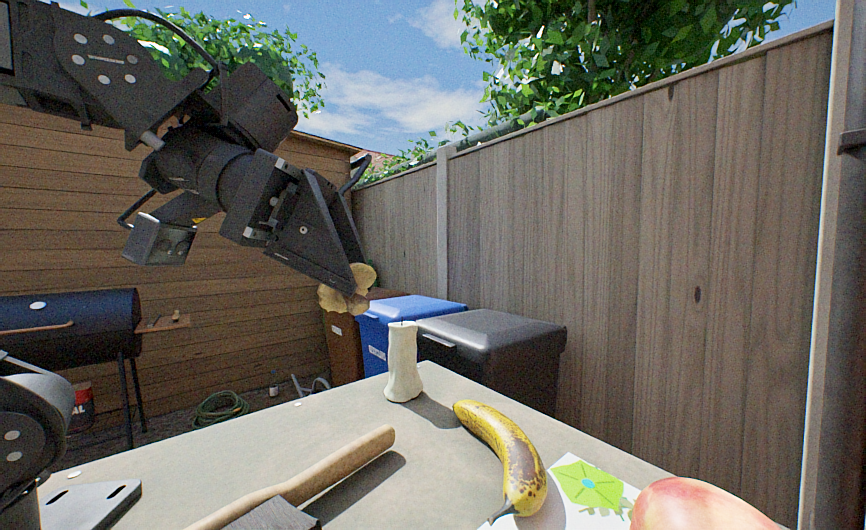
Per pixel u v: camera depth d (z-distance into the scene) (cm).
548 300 152.5
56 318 146.1
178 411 224.2
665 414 116.3
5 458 18.4
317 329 287.0
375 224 288.7
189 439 37.1
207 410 217.4
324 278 24.1
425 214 228.1
